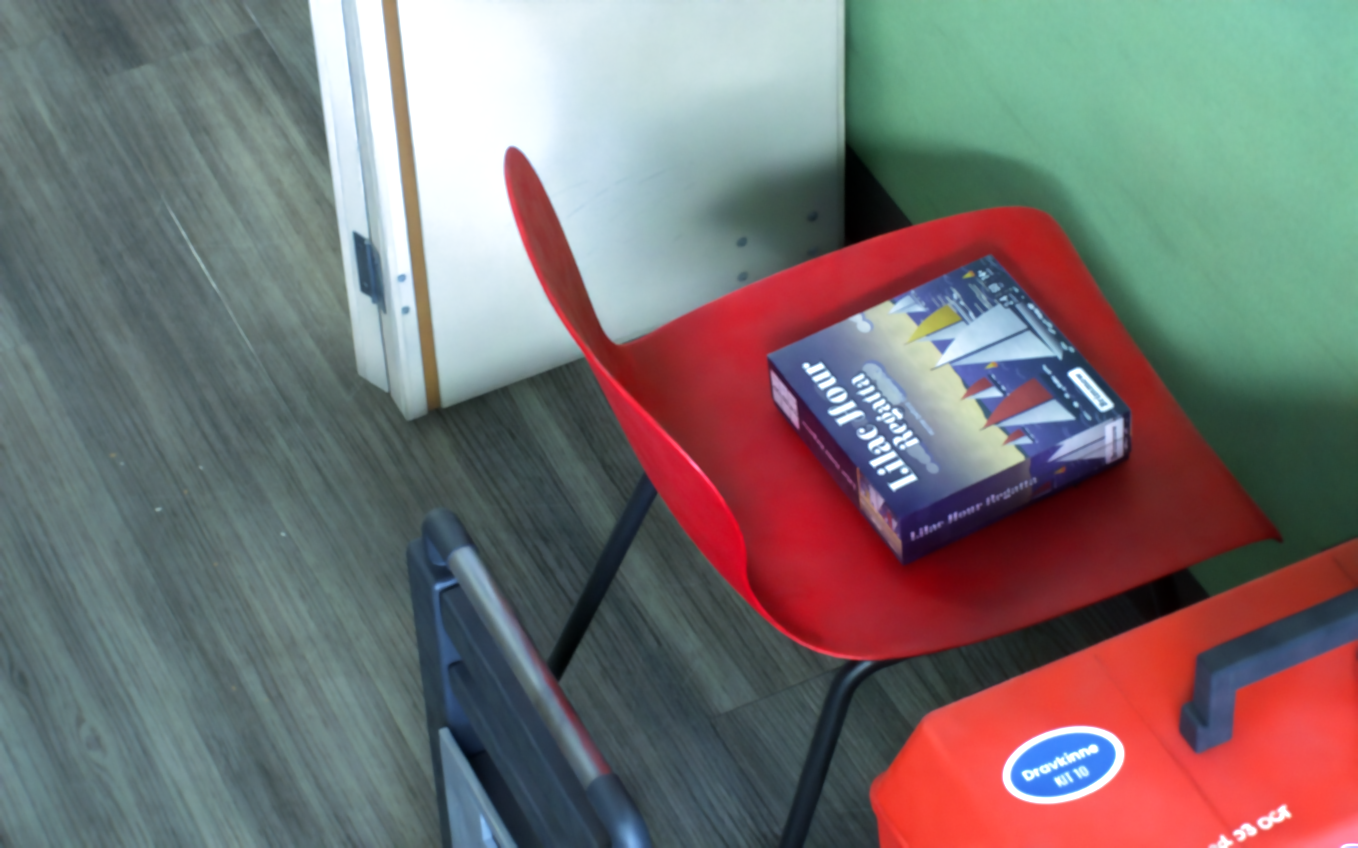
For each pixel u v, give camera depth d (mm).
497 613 2682
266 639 3283
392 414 3473
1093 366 2881
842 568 2755
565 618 3290
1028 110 3154
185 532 3376
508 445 3441
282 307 3579
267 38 3862
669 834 3118
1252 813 2159
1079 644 3251
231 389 3503
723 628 3276
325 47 3214
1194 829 2152
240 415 3478
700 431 2850
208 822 3142
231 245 3642
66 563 3354
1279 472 2948
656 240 3460
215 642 3282
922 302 2856
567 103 3294
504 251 3378
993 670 3233
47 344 3553
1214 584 3136
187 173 3718
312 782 3168
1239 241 2873
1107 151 3038
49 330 3566
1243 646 2157
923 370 2806
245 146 3744
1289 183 2765
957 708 2221
